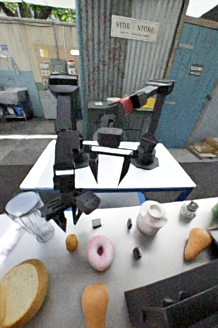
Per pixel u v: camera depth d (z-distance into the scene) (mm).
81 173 624
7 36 2632
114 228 438
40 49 2849
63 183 289
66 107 352
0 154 2107
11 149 2262
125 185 577
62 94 364
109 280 319
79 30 1028
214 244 407
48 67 3075
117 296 294
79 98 3711
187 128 2433
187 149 2756
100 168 667
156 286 163
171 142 2612
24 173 1769
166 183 606
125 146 888
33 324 246
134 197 1183
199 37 1525
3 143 2422
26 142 2515
